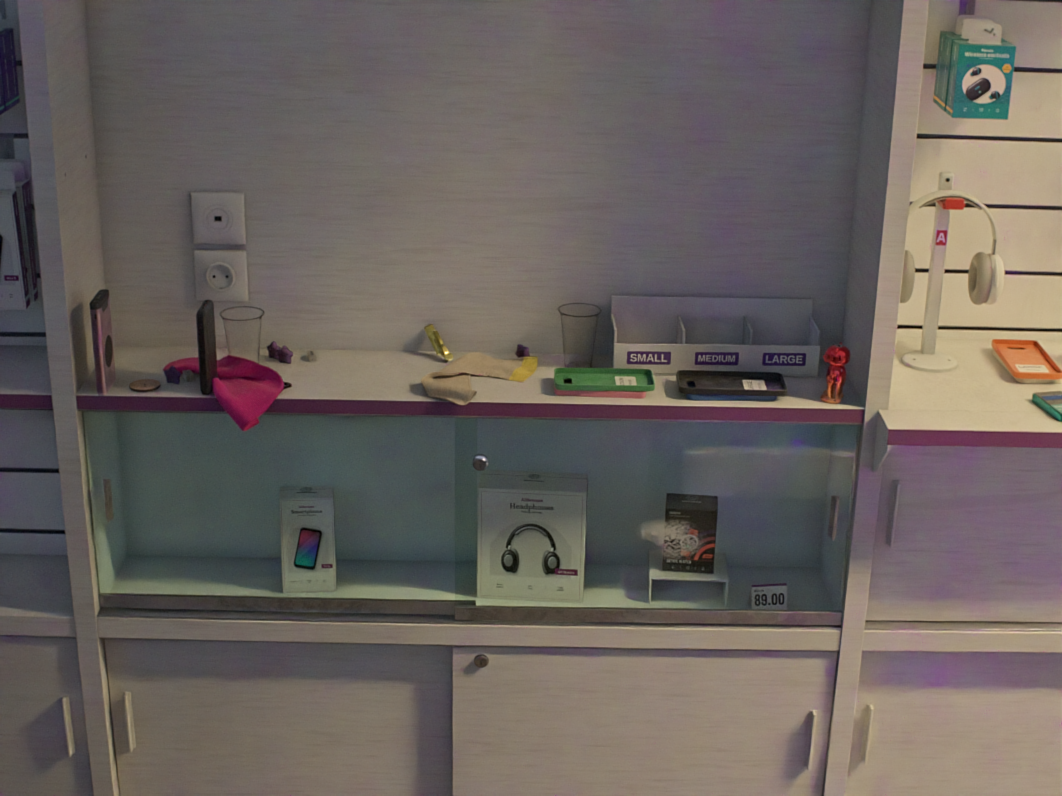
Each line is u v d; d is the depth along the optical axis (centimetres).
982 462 252.8
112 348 249.4
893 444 240.0
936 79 258.9
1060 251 272.4
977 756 273.2
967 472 253.5
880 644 262.0
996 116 249.4
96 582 260.2
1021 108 263.3
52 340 242.5
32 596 266.5
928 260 273.1
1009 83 247.4
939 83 257.0
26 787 273.4
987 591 261.3
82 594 258.6
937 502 255.4
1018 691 268.4
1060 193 268.6
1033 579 260.5
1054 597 261.8
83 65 245.9
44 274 238.6
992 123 264.3
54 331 241.9
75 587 258.1
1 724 268.7
